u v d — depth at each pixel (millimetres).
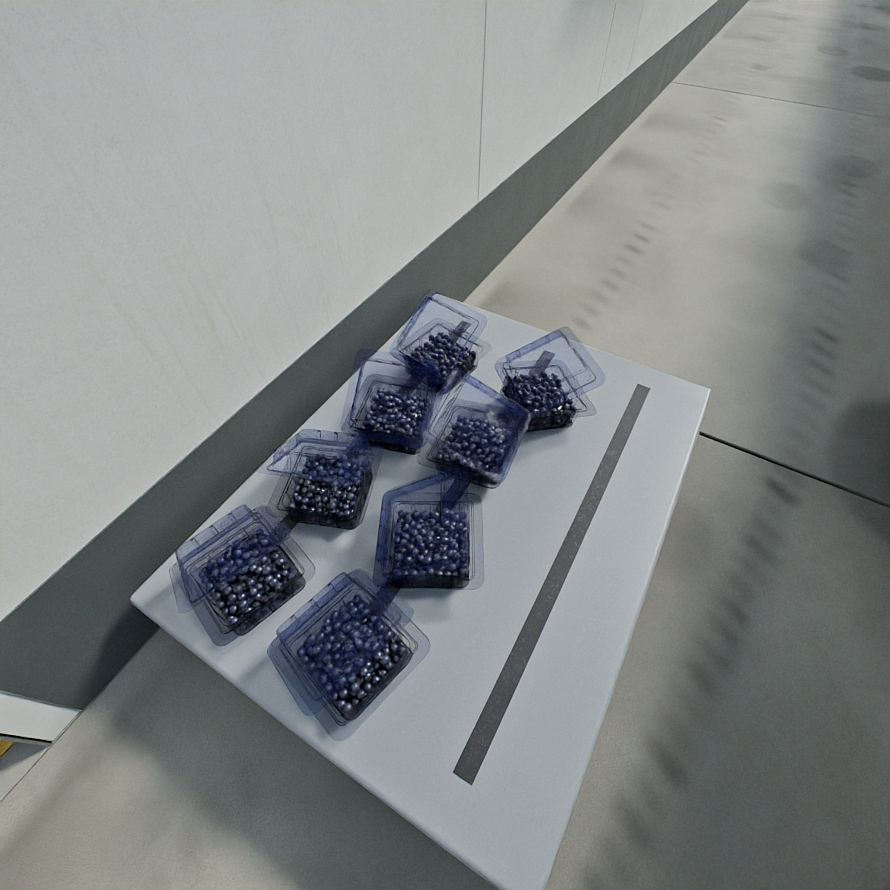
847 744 625
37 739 612
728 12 3215
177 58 436
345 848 565
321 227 691
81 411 493
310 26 541
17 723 572
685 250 1404
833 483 890
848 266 1350
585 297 1259
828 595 753
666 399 821
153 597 610
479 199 1095
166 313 533
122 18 387
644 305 1235
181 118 462
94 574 584
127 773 612
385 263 871
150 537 641
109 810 588
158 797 596
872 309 1222
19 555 495
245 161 542
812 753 619
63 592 556
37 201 389
